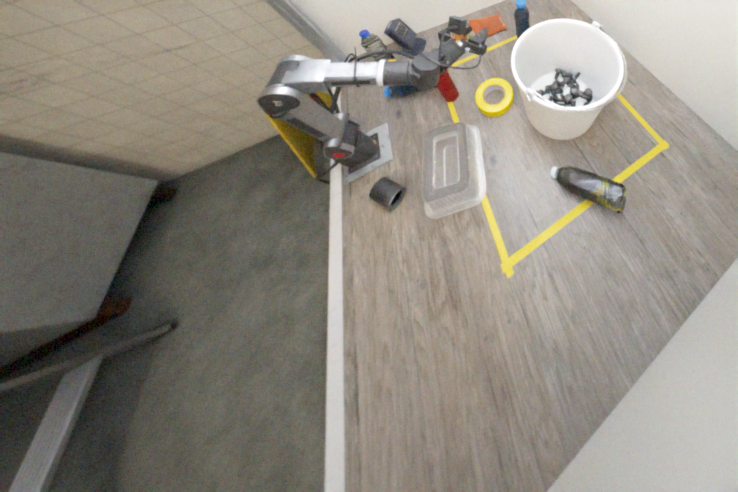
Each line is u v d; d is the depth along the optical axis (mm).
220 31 1083
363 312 529
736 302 455
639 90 889
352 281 562
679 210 640
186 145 1329
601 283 551
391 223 635
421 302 537
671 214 634
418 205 661
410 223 634
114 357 970
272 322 1024
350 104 876
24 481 701
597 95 828
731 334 402
